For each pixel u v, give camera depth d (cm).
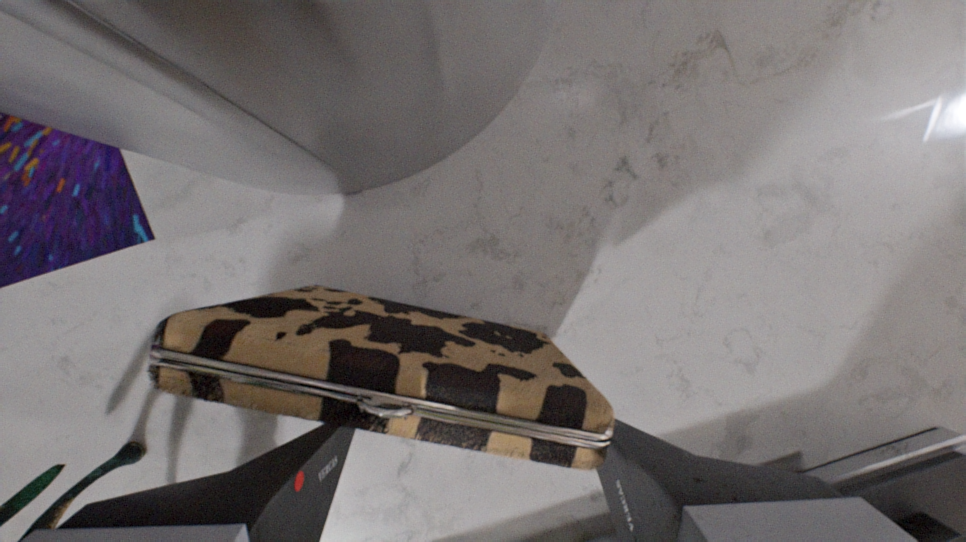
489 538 19.2
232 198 16.9
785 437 19.5
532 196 17.6
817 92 17.8
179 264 17.1
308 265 17.4
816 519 6.4
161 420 17.8
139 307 17.2
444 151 16.0
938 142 18.3
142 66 5.6
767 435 19.4
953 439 18.8
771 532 6.2
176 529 6.2
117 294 17.1
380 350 9.6
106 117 7.2
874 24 17.6
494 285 17.9
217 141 9.0
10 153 16.2
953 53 17.9
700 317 18.6
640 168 17.7
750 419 19.3
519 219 17.7
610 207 17.8
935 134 18.3
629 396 18.8
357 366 9.0
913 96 18.0
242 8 5.1
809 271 18.7
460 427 9.3
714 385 19.0
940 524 15.4
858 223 18.5
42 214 16.5
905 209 18.6
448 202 17.4
